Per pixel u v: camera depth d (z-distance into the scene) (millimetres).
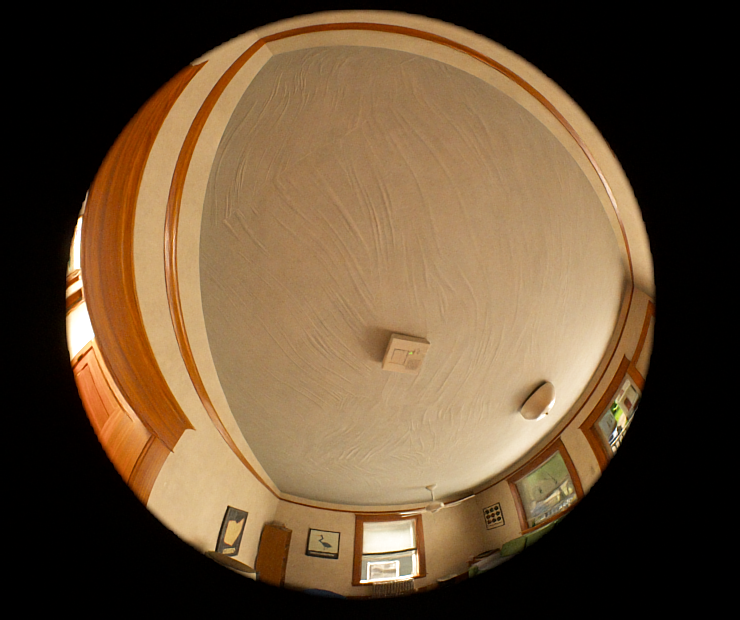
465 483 1486
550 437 1144
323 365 618
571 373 694
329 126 348
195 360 528
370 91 289
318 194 427
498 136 307
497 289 502
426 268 491
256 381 673
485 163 360
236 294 534
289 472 1151
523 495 854
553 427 1111
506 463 1344
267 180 407
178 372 419
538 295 500
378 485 1195
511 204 398
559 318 531
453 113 300
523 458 1418
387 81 265
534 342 577
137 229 182
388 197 427
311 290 523
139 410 174
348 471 1020
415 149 370
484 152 345
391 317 546
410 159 383
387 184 414
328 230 463
